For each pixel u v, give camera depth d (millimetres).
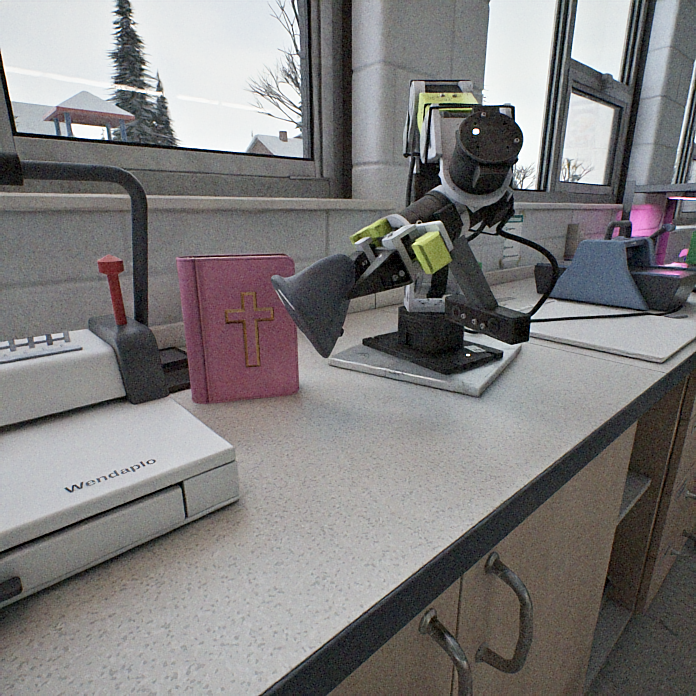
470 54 1129
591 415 502
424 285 620
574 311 982
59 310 656
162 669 225
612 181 2219
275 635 243
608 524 685
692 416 976
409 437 454
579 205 1689
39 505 271
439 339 641
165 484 306
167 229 732
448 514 339
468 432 464
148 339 424
